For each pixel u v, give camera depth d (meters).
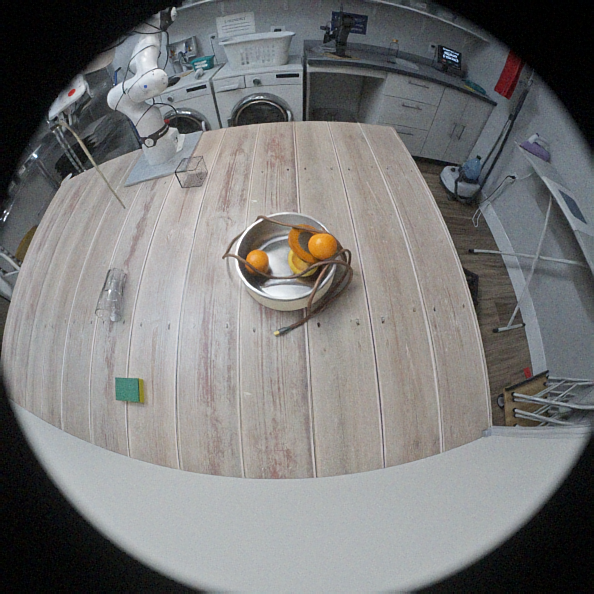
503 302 1.394
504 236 1.495
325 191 0.697
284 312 0.544
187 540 0.144
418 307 0.555
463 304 0.560
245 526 0.202
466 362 0.499
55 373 0.437
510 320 1.267
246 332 0.524
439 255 0.617
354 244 0.620
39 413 0.368
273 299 0.477
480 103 1.187
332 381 0.486
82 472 0.208
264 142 0.809
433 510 0.192
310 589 0.087
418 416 0.453
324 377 0.489
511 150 1.187
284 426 0.446
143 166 0.759
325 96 1.780
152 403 0.446
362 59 1.123
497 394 1.139
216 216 0.653
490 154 1.320
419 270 0.596
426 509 0.200
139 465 0.350
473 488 0.209
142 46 0.368
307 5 0.896
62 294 0.543
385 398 0.471
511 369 1.199
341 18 0.757
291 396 0.472
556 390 0.920
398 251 0.617
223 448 0.420
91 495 0.155
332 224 0.645
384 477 0.354
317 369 0.496
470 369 0.491
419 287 0.576
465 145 1.632
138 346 0.498
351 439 0.436
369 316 0.544
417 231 0.647
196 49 1.123
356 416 0.456
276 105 1.311
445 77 1.178
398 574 0.092
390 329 0.532
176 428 0.429
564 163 0.733
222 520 0.209
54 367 0.444
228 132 0.852
